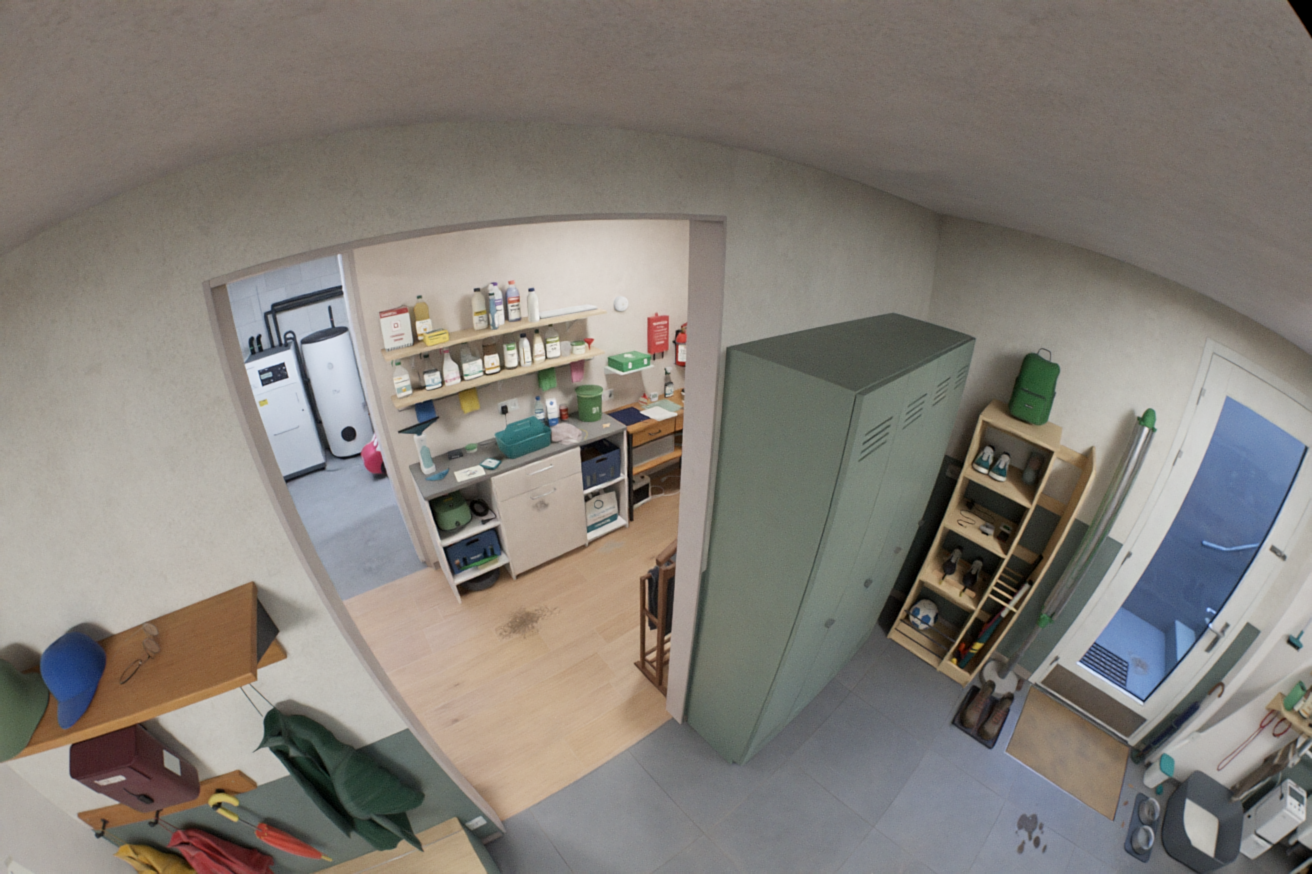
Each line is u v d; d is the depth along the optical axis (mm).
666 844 1563
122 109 127
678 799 1769
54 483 311
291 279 3903
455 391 2574
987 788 1502
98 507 386
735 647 1584
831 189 1223
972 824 1356
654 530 3632
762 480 1235
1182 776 846
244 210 434
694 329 1221
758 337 1266
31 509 275
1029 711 1823
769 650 1423
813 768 1850
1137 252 799
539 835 1585
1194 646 1022
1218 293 638
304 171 469
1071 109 227
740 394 1205
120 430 397
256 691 626
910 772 1719
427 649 2526
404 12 205
